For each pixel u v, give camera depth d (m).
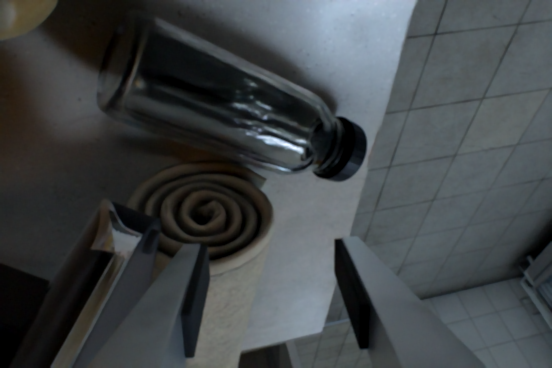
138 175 0.323
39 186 0.308
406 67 1.525
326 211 0.417
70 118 0.274
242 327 0.369
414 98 1.645
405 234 2.385
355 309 0.096
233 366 0.431
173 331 0.083
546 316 2.864
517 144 2.026
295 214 0.408
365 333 0.092
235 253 0.278
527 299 3.147
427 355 0.073
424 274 2.825
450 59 1.549
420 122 1.751
